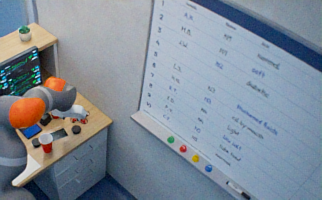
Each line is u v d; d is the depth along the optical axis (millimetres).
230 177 1519
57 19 2049
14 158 1349
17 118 1314
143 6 1442
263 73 1122
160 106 1676
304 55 964
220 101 1349
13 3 2733
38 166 1876
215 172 1547
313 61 948
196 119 1516
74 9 1856
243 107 1268
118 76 1854
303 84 1013
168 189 2034
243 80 1207
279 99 1117
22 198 1385
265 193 1382
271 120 1187
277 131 1187
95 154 2249
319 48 913
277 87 1102
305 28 932
